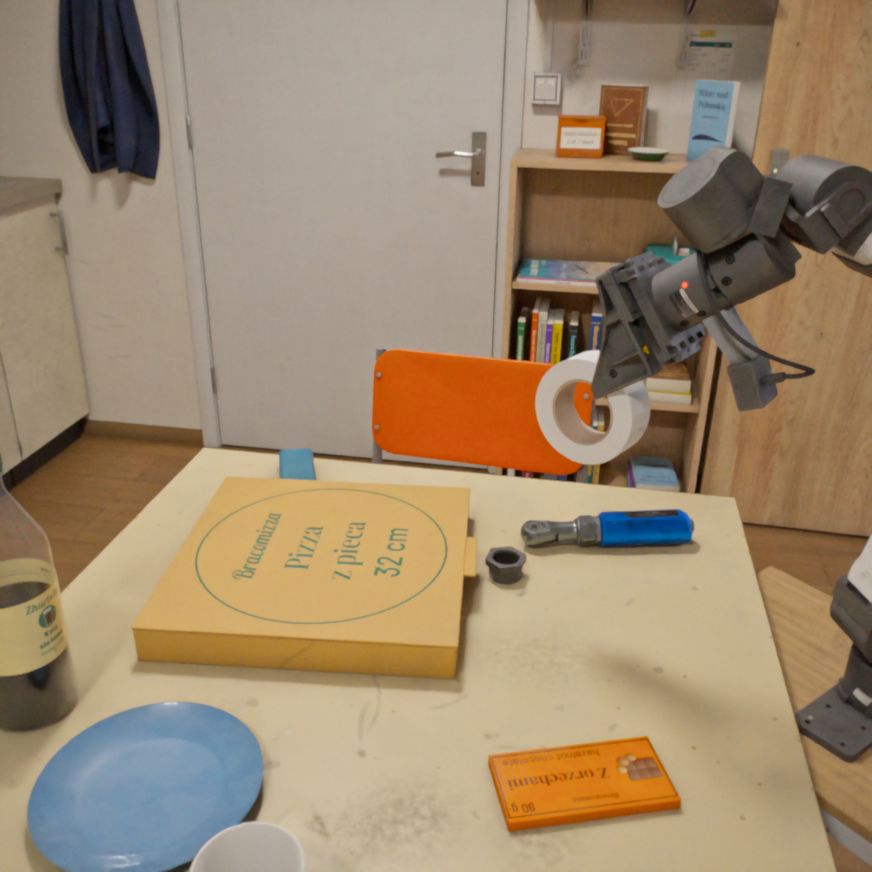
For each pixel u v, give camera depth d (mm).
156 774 759
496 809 735
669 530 1095
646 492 1248
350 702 849
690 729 823
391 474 1288
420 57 2435
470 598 1009
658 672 896
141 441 3099
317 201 2654
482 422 1585
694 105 2217
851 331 2334
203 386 2969
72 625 953
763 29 2258
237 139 2620
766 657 920
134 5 2469
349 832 712
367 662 879
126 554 1083
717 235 688
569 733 816
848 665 946
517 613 984
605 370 813
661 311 759
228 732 794
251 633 875
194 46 2531
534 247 2579
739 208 680
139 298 2892
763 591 1159
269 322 2846
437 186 2571
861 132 2139
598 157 2283
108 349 2992
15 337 2640
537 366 1531
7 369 2616
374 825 718
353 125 2543
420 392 1597
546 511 1195
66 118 2685
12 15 2586
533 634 950
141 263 2839
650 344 830
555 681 881
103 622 958
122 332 2955
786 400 2446
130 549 1093
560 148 2284
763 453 2523
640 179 2449
